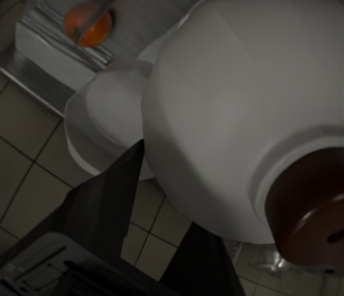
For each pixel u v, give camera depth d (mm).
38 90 500
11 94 483
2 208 430
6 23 492
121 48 429
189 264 137
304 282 965
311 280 1005
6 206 436
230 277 116
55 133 530
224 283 113
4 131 462
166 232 635
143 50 415
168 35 371
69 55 396
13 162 463
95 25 334
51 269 62
